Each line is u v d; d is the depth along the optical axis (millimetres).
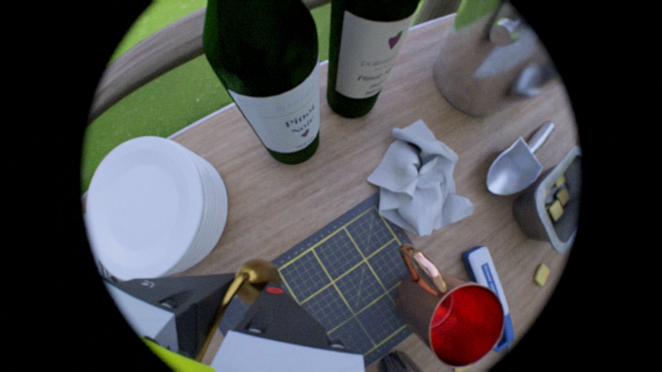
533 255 289
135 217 213
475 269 261
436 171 284
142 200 218
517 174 306
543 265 278
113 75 316
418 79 346
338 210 292
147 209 216
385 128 323
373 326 259
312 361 57
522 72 208
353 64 211
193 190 215
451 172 271
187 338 71
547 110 352
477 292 215
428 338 176
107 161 216
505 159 313
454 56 275
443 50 305
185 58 369
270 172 299
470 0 211
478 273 260
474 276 263
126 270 191
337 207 293
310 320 84
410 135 277
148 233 210
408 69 349
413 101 336
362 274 273
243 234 279
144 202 217
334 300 264
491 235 294
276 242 279
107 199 214
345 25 173
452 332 232
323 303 263
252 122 183
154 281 81
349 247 279
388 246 282
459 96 309
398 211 282
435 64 343
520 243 293
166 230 212
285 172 300
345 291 267
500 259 286
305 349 61
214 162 299
